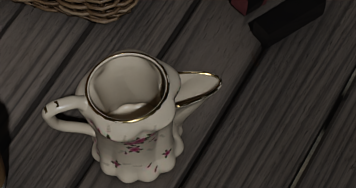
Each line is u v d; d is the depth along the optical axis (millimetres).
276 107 564
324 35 586
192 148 563
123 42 628
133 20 638
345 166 528
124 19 641
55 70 633
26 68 637
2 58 649
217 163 552
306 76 571
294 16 577
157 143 526
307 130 548
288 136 549
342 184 522
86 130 532
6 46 654
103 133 494
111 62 528
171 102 489
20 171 588
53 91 620
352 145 535
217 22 617
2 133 609
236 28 609
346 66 567
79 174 581
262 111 565
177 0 637
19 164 591
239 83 593
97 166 575
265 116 562
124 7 638
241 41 601
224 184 542
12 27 664
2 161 556
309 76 570
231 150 555
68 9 648
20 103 620
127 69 533
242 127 562
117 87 550
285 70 578
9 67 642
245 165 546
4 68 643
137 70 534
